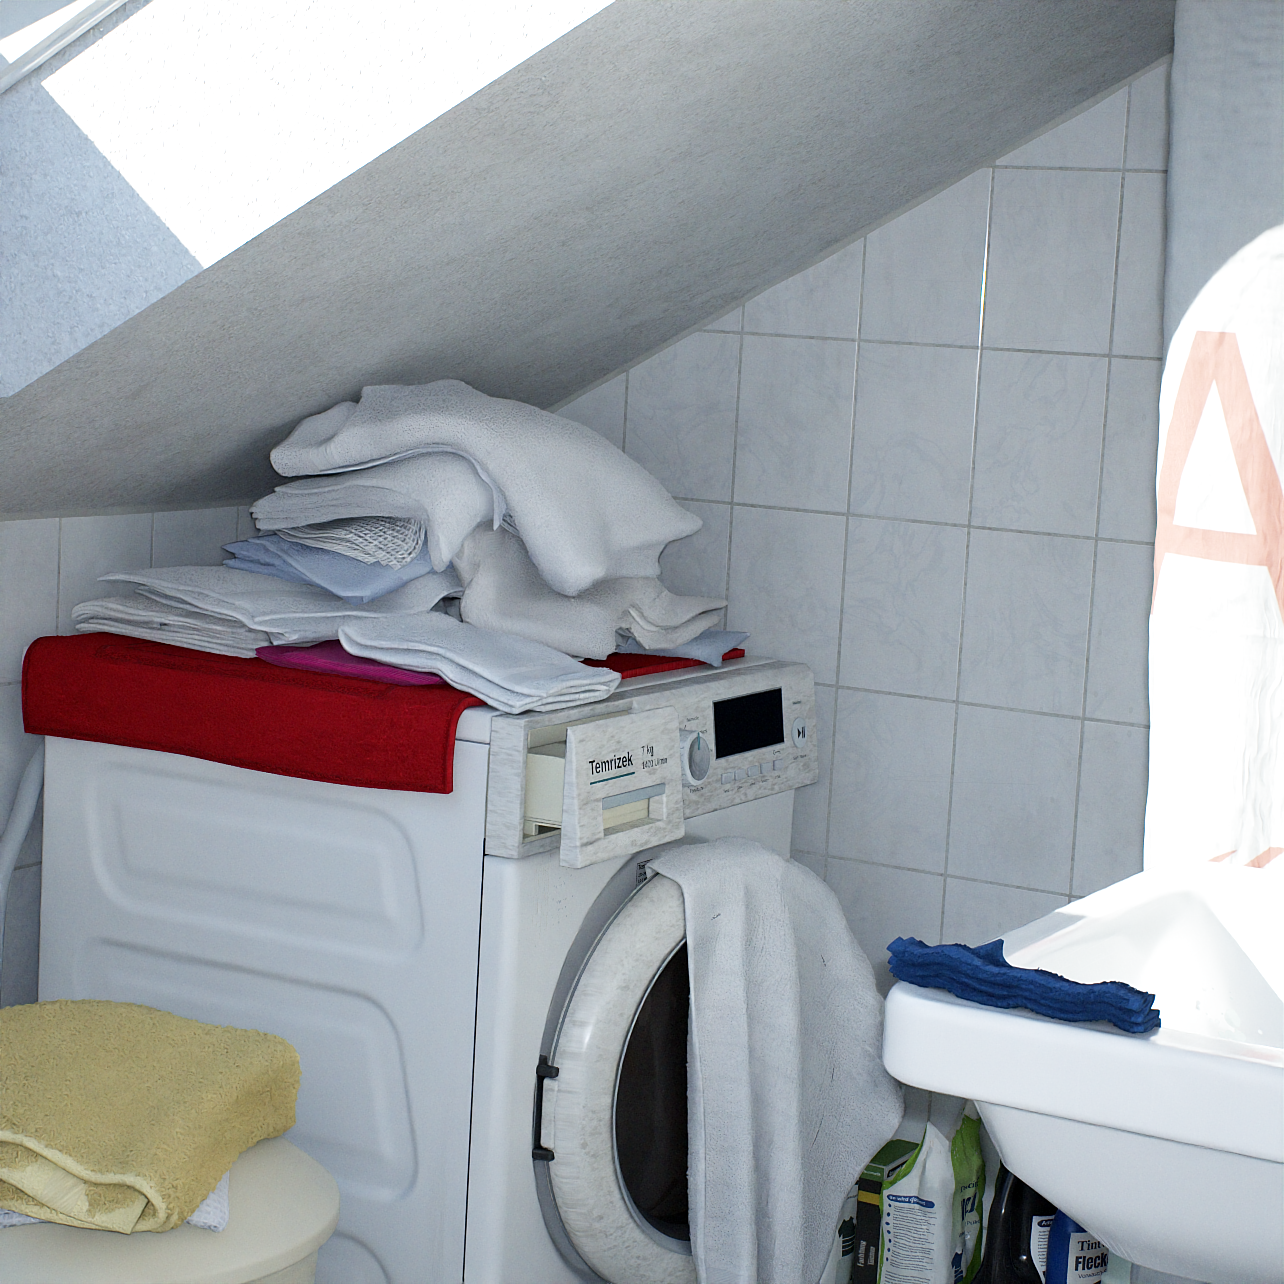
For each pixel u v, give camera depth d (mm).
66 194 2485
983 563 3157
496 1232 2697
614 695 2821
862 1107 3027
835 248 3215
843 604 3249
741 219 2949
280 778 2778
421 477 2881
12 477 2787
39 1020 2448
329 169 2341
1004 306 3120
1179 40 2272
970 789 3187
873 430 3212
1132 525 3066
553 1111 2720
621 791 2677
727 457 3310
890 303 3189
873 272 3197
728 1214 2847
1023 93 2918
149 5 2422
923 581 3196
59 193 2489
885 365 3198
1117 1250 1702
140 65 2432
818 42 2490
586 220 2728
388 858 2726
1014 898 3170
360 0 2312
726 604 3091
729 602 3324
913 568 3201
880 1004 3050
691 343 3323
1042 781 3142
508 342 3050
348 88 2325
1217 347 2259
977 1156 3152
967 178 3130
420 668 2720
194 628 2923
